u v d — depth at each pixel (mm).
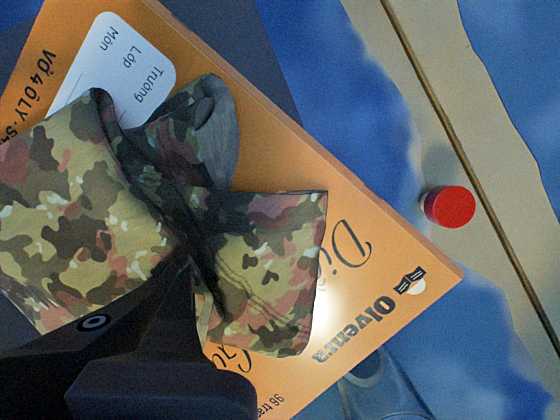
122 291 146
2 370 50
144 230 137
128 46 130
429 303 146
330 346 159
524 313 253
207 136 116
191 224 132
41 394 58
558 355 268
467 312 252
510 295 251
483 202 247
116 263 143
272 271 140
